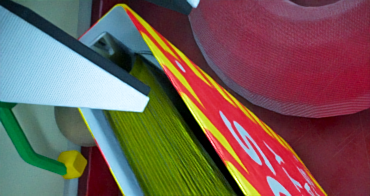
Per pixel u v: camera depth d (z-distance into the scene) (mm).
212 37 552
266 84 516
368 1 486
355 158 522
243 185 227
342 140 532
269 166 325
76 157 484
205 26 560
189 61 342
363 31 476
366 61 472
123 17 293
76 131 398
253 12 534
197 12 571
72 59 80
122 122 271
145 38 270
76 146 590
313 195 420
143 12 686
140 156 261
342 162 526
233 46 534
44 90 78
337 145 533
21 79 73
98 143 265
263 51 516
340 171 525
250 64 522
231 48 536
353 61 477
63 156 484
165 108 263
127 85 93
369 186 509
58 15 554
